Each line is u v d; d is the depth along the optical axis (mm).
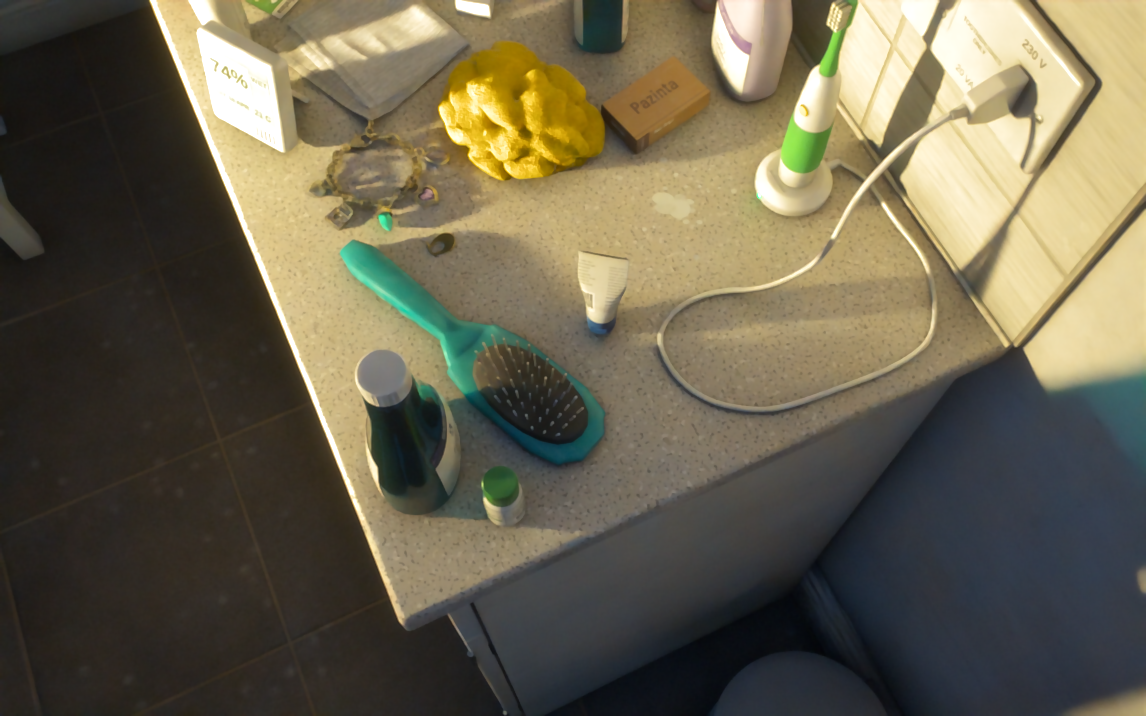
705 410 763
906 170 817
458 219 829
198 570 1579
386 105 868
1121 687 852
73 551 1592
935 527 1050
